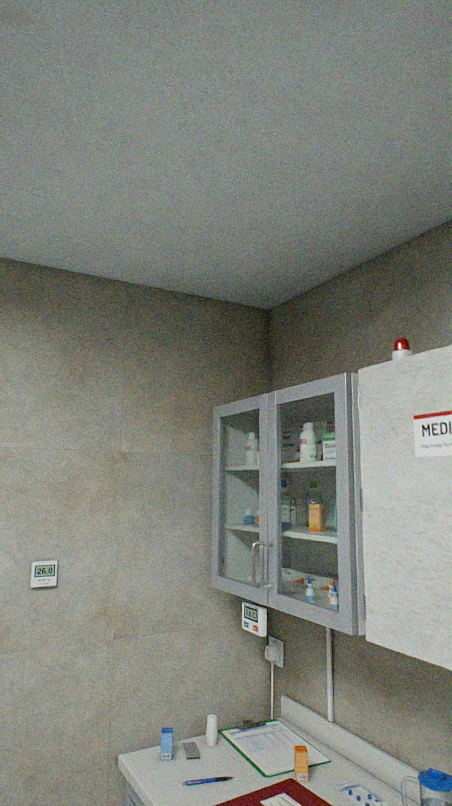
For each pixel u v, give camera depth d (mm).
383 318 1656
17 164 1234
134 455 1867
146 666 1793
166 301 2004
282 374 2102
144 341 1940
